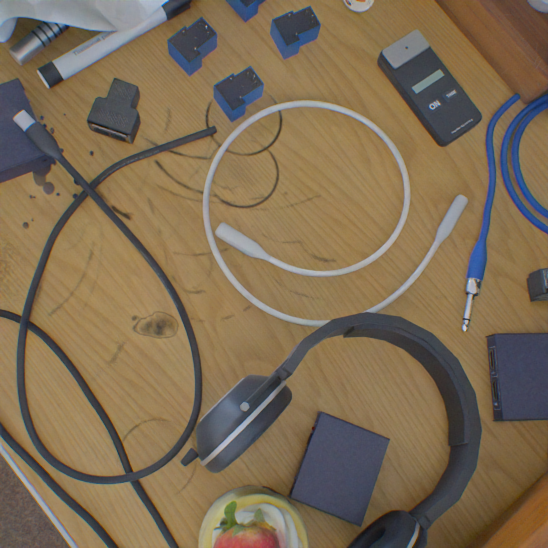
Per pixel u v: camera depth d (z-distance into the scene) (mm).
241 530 474
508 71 607
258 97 595
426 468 554
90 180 572
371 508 545
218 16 609
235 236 561
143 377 547
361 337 568
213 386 550
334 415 555
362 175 594
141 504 530
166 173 579
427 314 577
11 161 547
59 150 543
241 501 501
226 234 561
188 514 531
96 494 528
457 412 540
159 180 577
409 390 564
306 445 549
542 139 616
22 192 565
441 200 597
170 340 554
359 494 525
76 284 555
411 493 549
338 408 556
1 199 562
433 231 591
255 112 596
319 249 579
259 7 614
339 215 586
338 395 558
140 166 578
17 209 562
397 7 626
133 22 578
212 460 481
